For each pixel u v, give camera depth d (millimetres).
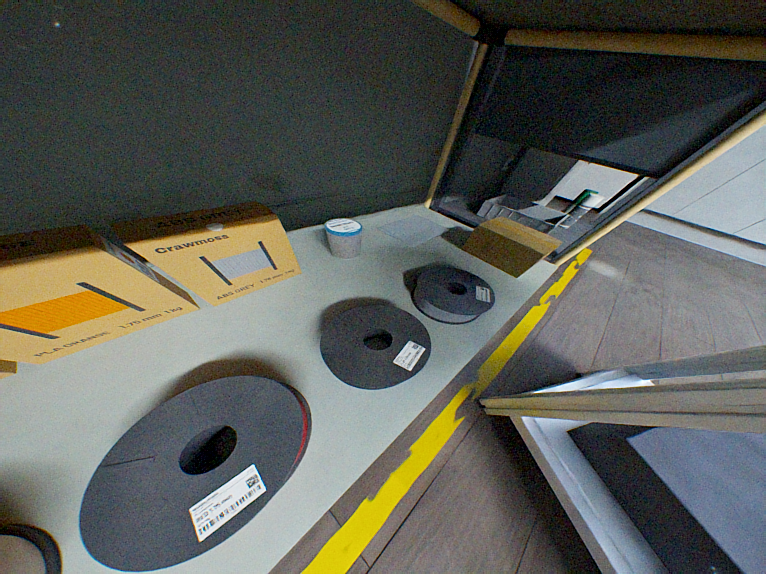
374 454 291
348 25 402
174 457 219
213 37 321
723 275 1267
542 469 342
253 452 231
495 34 519
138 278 305
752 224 1401
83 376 307
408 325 390
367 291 522
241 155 453
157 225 294
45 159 312
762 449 292
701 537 225
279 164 513
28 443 250
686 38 376
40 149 303
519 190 1433
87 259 254
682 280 1137
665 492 247
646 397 206
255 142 451
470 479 396
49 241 243
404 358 338
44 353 301
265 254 415
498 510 371
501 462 422
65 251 238
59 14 246
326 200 679
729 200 1396
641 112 501
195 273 347
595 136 570
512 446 446
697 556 229
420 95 603
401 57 500
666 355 708
